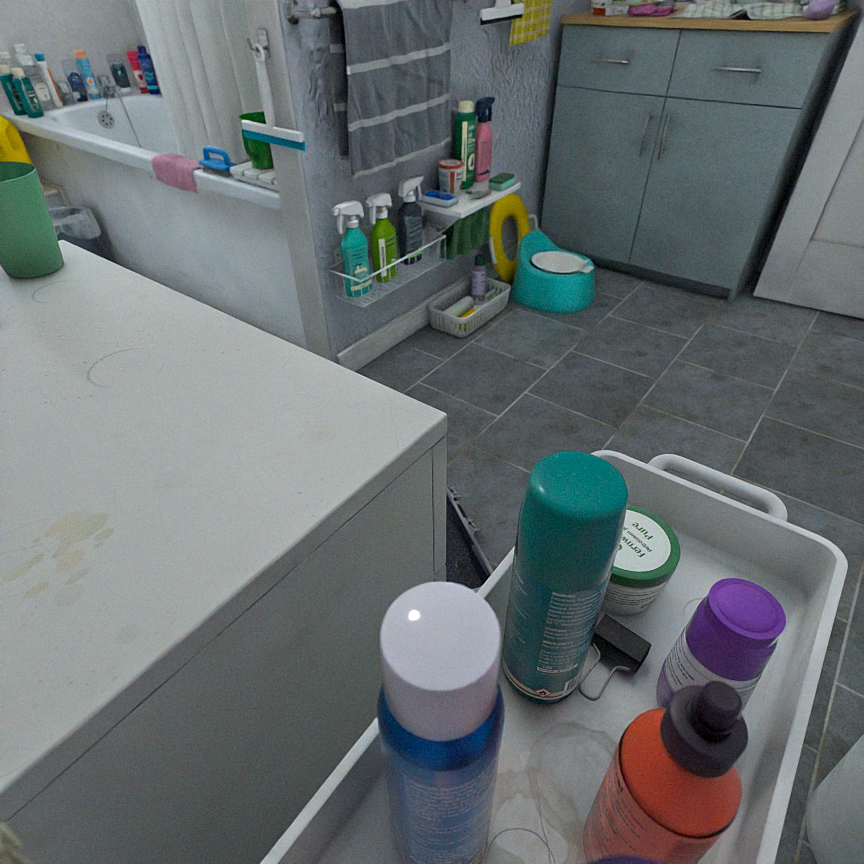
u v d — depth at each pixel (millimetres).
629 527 400
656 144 2070
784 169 1971
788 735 297
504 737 343
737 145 1928
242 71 1656
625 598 384
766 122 1852
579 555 264
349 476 348
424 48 1489
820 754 995
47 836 250
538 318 2157
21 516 328
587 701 359
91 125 2523
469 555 1310
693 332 2060
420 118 1567
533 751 337
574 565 268
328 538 335
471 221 1976
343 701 437
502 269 2278
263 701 346
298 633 348
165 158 1848
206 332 483
